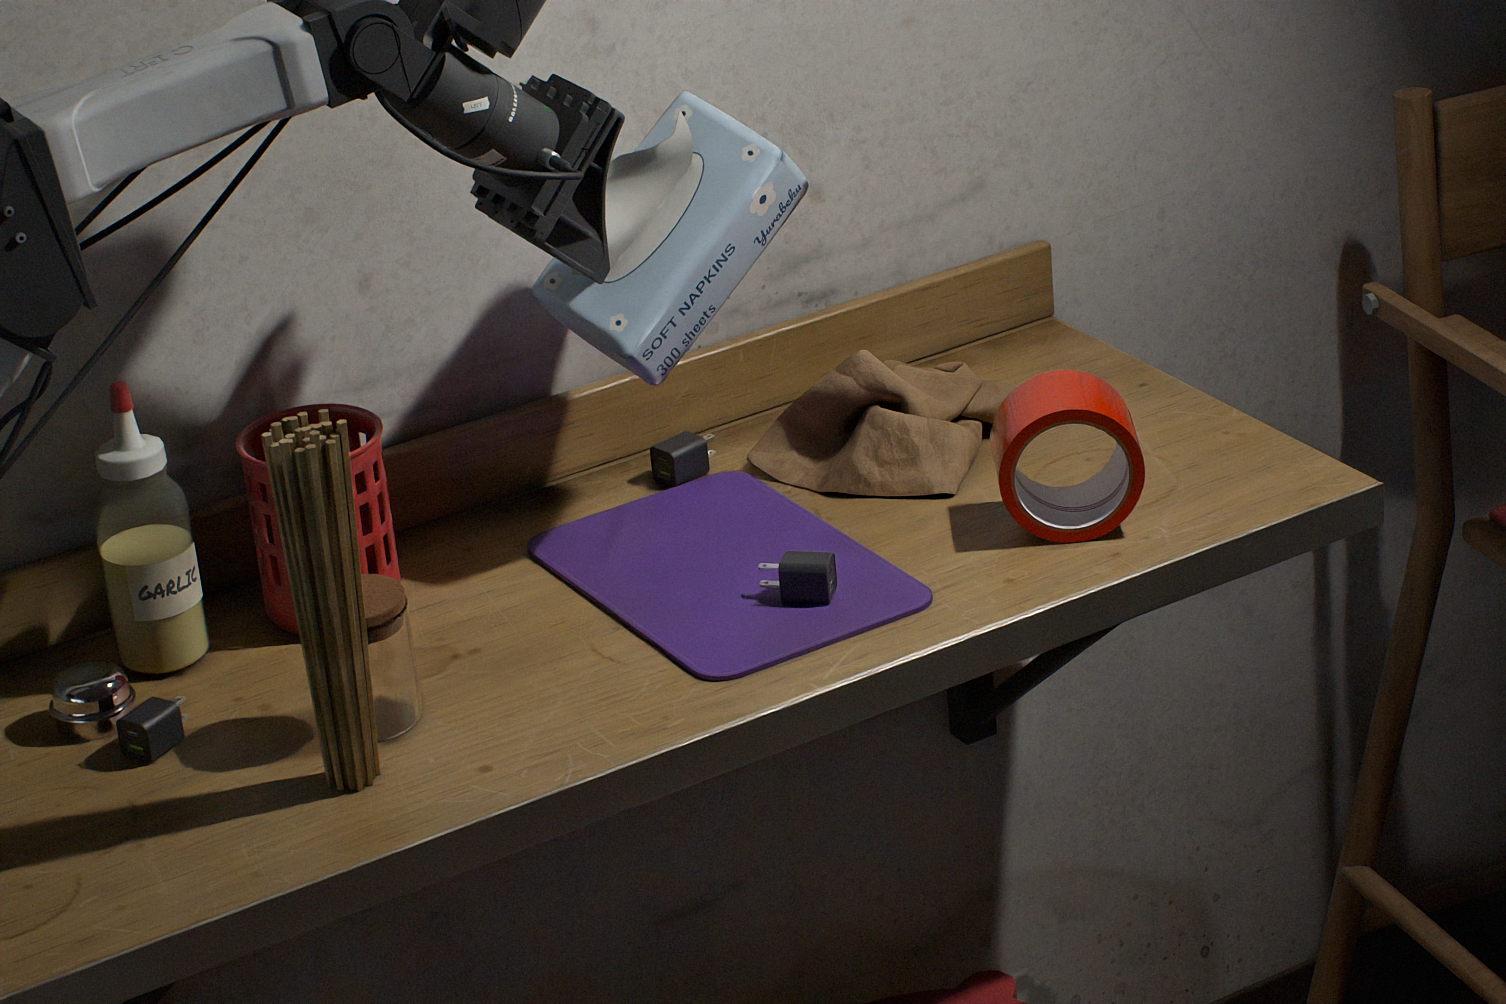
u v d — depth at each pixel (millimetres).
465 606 2523
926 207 2805
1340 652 3196
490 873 2795
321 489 2218
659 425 2721
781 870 2945
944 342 2835
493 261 2620
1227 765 3169
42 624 2507
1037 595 2470
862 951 3019
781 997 2989
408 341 2605
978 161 2817
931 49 2759
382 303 2584
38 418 2474
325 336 2569
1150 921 3182
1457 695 3292
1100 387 2538
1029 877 3090
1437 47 3025
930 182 2799
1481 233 2941
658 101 2649
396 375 2609
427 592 2547
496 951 2823
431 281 2599
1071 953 3145
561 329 2669
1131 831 3135
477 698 2405
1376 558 3182
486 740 2354
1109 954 3169
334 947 2742
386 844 2249
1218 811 3182
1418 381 2958
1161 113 2895
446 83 2334
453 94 2339
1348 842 3173
